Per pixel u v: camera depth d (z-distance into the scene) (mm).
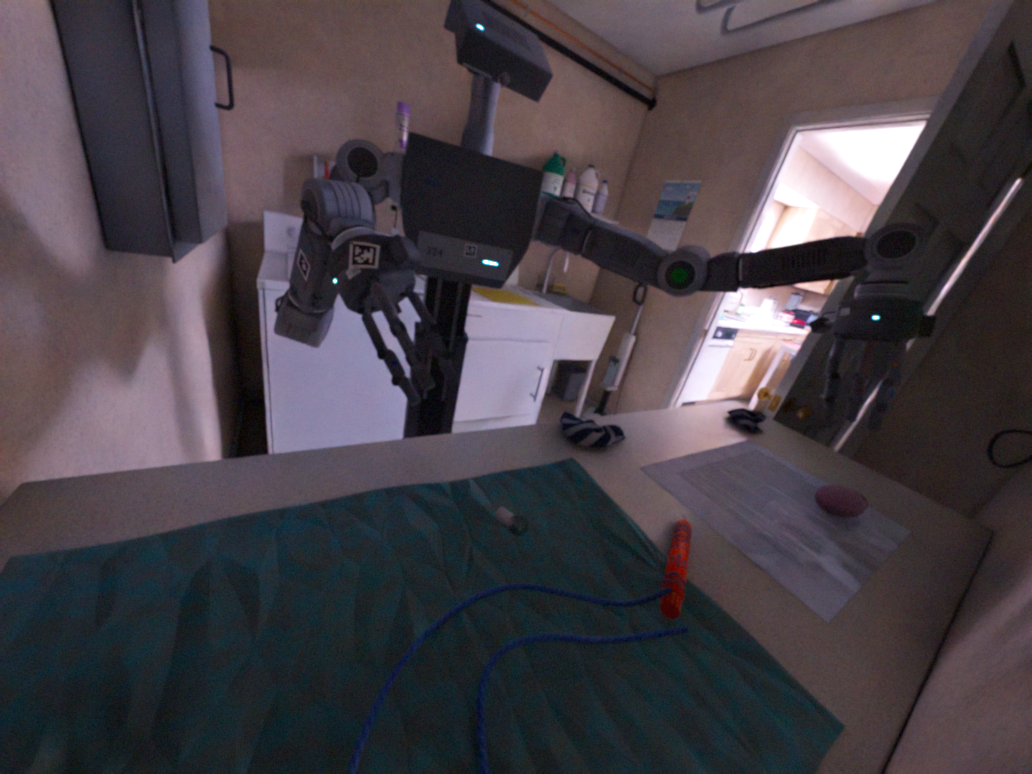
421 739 250
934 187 990
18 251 386
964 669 318
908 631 433
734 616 399
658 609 384
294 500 414
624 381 2789
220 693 249
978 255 1336
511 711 275
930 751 257
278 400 1406
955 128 900
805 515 615
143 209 570
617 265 811
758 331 3565
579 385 3071
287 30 1535
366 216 495
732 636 373
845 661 378
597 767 256
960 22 1364
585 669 314
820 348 1113
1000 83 915
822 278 617
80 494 363
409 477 490
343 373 1485
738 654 357
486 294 1846
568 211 833
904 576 525
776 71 1877
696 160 2255
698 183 2242
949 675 338
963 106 871
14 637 252
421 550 388
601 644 337
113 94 507
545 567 402
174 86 534
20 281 387
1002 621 328
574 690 297
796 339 4106
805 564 501
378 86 1765
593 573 409
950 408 1410
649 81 2462
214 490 403
